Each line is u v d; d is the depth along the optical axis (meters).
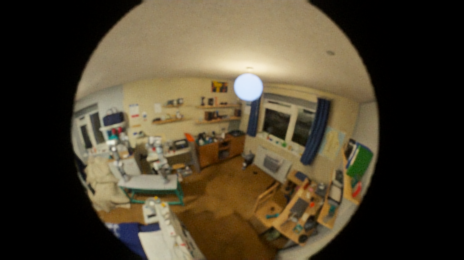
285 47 0.381
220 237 1.052
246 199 1.853
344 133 0.961
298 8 0.080
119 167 0.980
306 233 0.497
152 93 1.713
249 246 0.864
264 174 2.576
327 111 1.119
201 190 2.026
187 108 2.286
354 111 0.729
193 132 2.580
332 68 0.345
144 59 0.524
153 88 1.688
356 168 0.317
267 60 0.682
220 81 2.509
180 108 2.186
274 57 0.580
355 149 0.392
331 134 1.201
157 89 1.747
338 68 0.292
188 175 2.390
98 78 0.382
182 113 2.257
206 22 0.250
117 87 1.171
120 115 1.265
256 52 0.558
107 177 1.027
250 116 2.645
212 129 2.881
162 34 0.277
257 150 2.727
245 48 0.518
